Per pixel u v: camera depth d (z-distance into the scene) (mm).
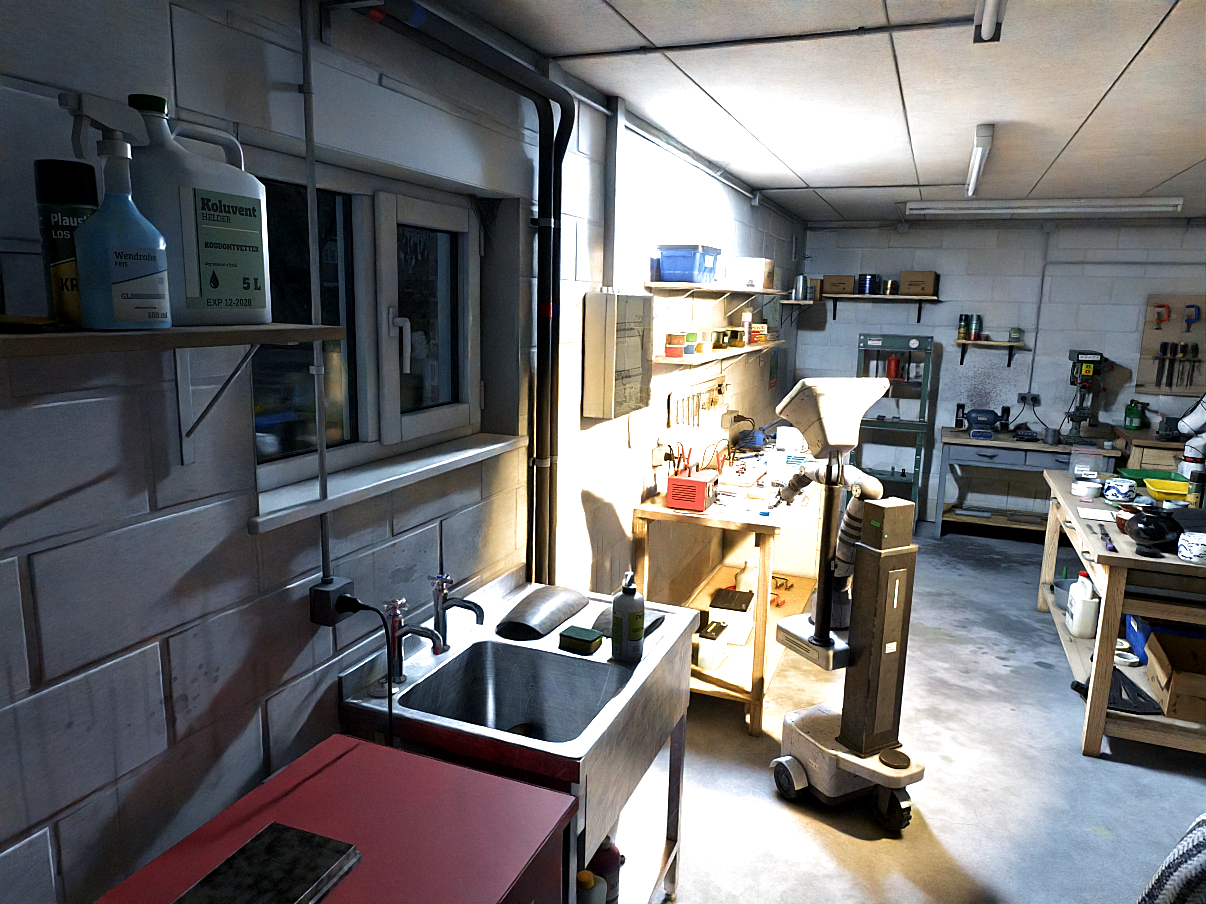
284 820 1339
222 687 1449
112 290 954
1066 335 6259
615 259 2870
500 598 2358
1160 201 4849
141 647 1291
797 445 4762
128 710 1278
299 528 1593
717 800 2943
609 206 2836
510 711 2075
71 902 1219
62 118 1101
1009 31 2020
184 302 1113
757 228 5154
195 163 1112
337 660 1735
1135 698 3385
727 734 3393
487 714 2095
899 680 2807
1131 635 3929
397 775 1471
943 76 2430
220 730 1456
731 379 4868
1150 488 4166
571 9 1945
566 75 2482
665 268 3298
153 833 1343
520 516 2465
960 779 3113
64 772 1189
